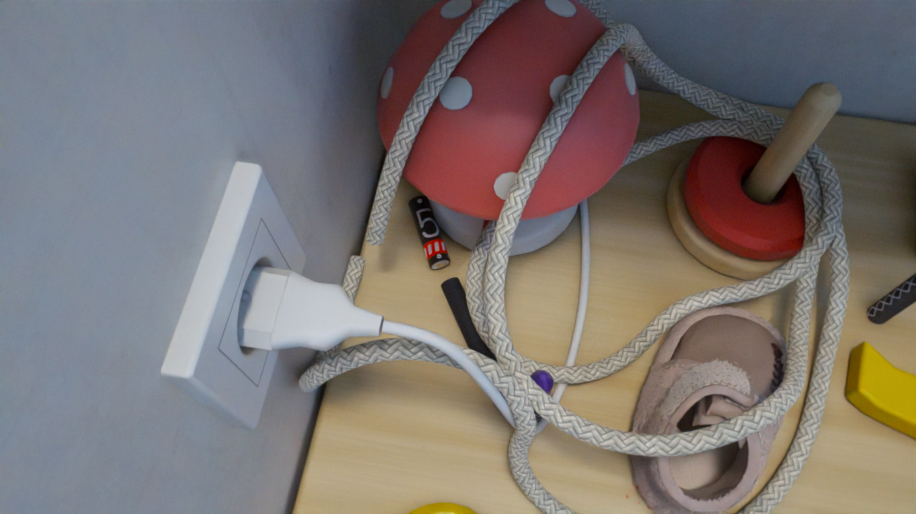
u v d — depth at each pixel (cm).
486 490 42.5
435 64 36.2
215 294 26.2
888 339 45.9
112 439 22.6
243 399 30.2
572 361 45.1
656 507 40.5
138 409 23.9
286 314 29.5
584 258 48.0
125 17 20.0
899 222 49.2
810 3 45.1
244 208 27.6
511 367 35.8
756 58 50.0
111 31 19.4
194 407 28.1
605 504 42.1
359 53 43.3
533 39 37.1
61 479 20.3
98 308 20.8
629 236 49.1
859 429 43.7
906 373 43.0
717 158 46.9
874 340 45.9
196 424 28.5
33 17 16.6
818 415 43.1
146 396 24.3
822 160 44.6
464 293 46.6
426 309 47.2
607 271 48.1
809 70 50.1
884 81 49.9
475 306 44.9
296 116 34.3
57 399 19.6
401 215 50.1
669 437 34.7
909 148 51.6
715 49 49.9
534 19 37.7
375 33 46.3
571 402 44.6
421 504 42.3
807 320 41.7
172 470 27.1
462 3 38.9
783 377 41.8
